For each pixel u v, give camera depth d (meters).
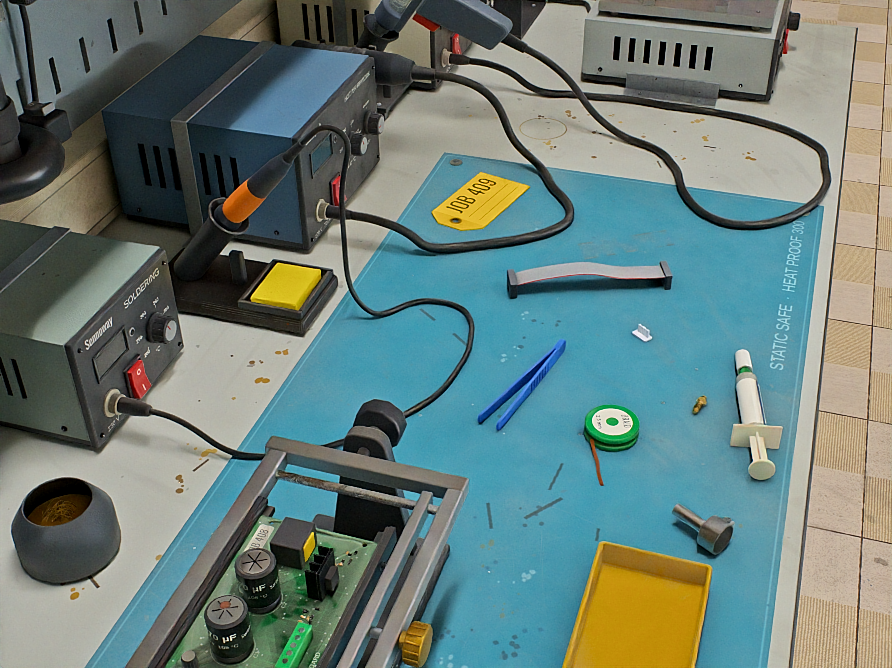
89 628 0.730
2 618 0.737
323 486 0.690
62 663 0.708
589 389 0.912
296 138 1.007
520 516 0.800
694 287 1.025
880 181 2.793
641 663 0.696
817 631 1.703
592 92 1.363
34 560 0.745
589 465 0.841
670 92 1.352
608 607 0.731
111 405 0.852
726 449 0.853
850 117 3.076
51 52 1.055
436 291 1.026
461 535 0.787
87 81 1.116
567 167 1.214
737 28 1.305
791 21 1.415
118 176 1.096
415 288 1.030
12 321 0.822
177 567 0.767
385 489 0.730
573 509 0.805
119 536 0.781
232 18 1.343
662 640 0.709
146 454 0.861
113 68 1.154
